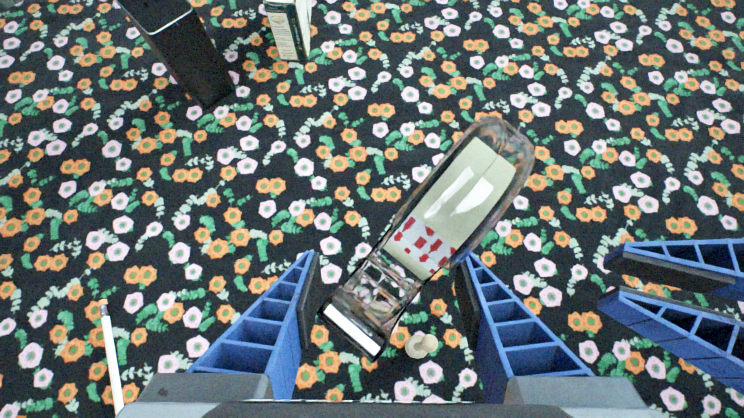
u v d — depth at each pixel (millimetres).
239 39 498
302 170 433
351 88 472
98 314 377
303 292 122
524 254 401
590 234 409
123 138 446
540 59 490
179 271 393
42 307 379
